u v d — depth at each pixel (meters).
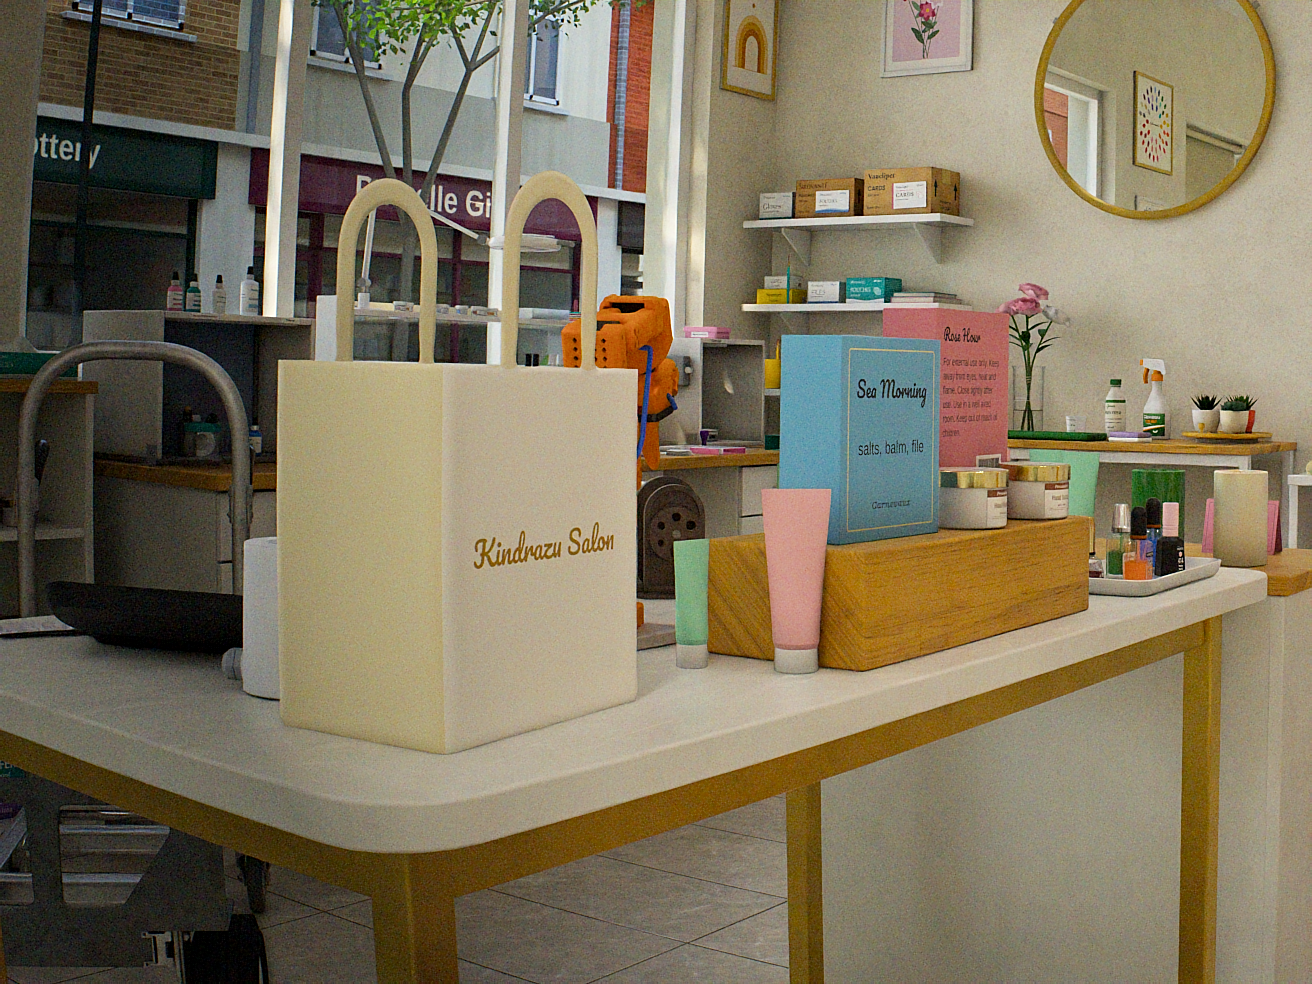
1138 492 2.082
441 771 0.845
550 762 0.885
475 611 0.915
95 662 1.050
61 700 0.919
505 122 4.395
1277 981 1.939
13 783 1.671
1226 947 1.961
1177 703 2.007
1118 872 2.027
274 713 0.949
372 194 1.018
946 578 1.332
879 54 5.249
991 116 5.065
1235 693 1.977
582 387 1.026
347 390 0.914
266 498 2.902
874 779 2.183
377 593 0.901
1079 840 2.052
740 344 4.748
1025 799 2.087
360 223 1.007
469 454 0.915
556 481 0.997
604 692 1.038
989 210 5.049
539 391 0.982
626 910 2.812
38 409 2.441
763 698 1.104
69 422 2.848
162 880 1.742
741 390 4.807
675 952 2.611
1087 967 2.037
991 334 1.580
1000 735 2.106
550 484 0.991
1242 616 1.979
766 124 5.358
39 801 1.683
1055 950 2.057
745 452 4.281
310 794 0.780
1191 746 1.872
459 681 0.896
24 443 2.419
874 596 1.232
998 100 5.058
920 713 1.317
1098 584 1.689
